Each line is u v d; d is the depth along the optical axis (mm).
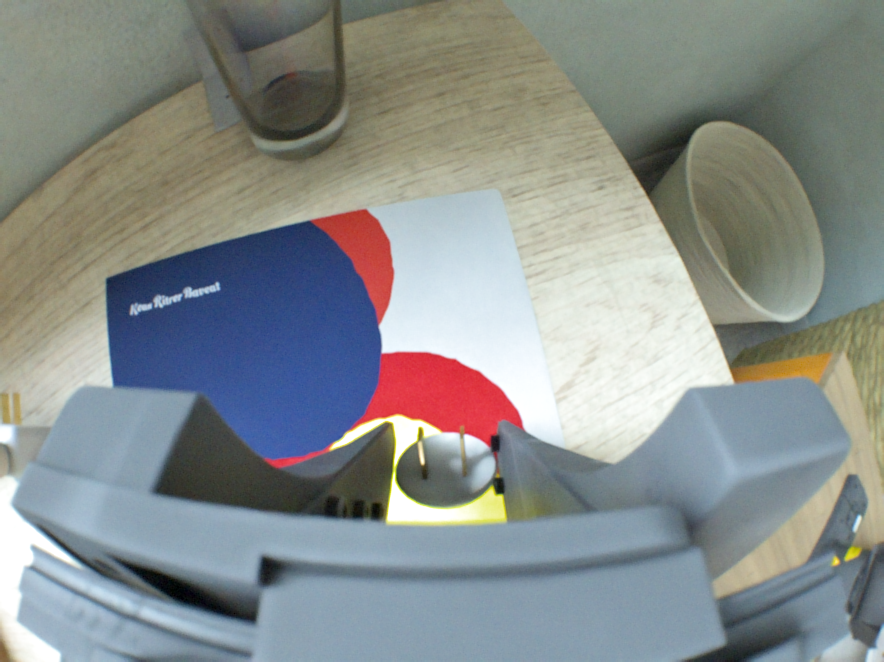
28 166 167
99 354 170
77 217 178
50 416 160
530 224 205
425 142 206
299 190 195
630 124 627
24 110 130
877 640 113
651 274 210
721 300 654
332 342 185
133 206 183
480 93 216
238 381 178
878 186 500
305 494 61
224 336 180
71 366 166
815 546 254
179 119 194
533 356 195
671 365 203
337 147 201
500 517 182
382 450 120
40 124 149
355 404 182
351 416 181
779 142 720
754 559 247
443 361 190
